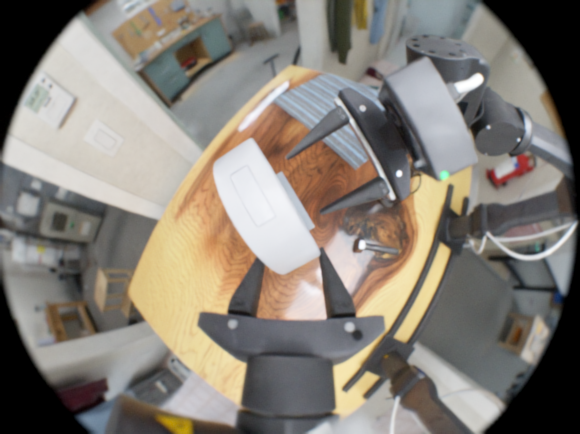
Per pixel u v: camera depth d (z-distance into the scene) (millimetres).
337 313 99
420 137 66
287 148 537
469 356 780
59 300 1184
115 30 704
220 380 387
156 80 1616
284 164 525
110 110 245
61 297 1265
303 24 614
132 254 1579
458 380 297
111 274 1578
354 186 478
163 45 1334
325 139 523
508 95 444
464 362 777
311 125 544
